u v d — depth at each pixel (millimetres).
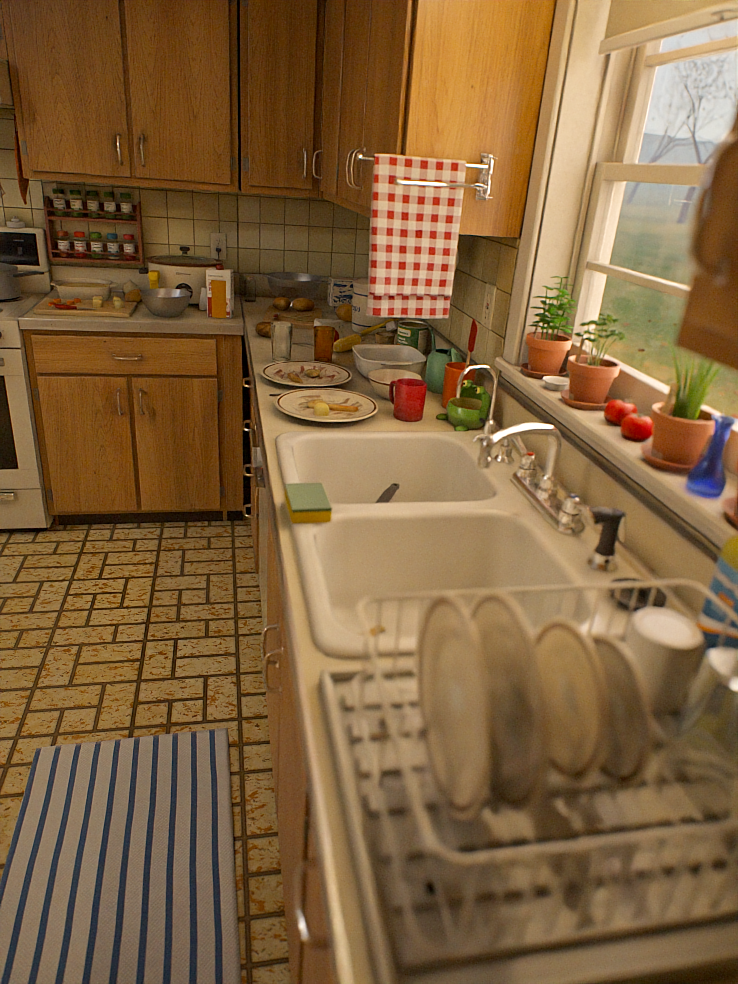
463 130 1580
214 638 2402
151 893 1559
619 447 1255
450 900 617
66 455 2816
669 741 813
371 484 1713
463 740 654
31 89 2520
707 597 944
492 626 700
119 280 3128
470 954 553
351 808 686
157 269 2882
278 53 2618
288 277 3212
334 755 772
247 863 1646
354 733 788
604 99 1495
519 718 651
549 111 1518
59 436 2778
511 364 1748
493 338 1869
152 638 2378
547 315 1692
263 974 1425
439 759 699
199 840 1688
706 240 608
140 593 2614
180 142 2681
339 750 753
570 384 1456
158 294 2810
